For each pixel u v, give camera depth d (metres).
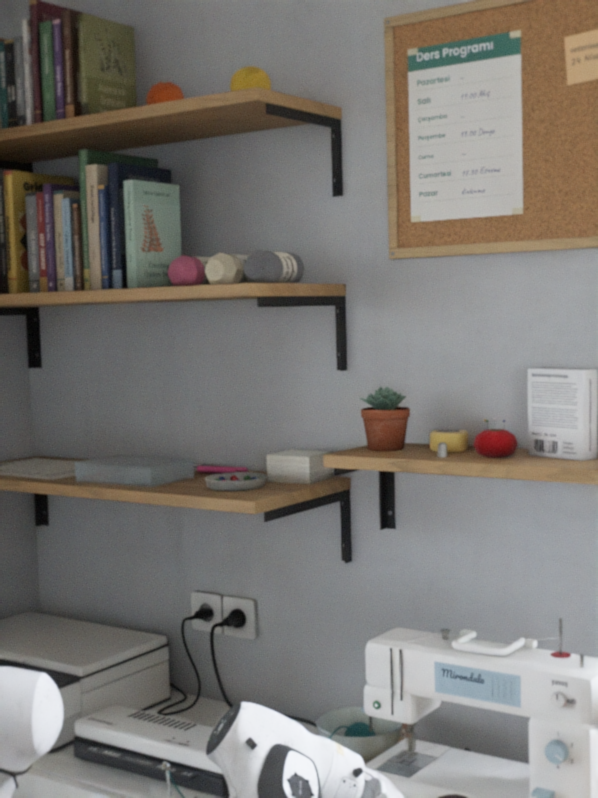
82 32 2.139
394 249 2.033
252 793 1.235
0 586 2.559
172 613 2.424
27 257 2.308
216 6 2.231
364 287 2.094
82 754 2.048
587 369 1.766
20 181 2.288
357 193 2.086
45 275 2.234
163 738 1.961
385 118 2.041
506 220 1.914
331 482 2.088
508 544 1.972
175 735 1.973
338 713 2.044
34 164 2.550
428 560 2.064
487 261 1.952
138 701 2.277
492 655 1.636
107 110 2.188
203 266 2.081
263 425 2.249
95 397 2.501
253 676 2.314
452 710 2.061
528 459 1.799
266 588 2.277
